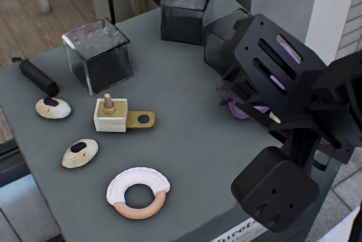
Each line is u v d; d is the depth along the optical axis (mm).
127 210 572
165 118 691
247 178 308
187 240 623
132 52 789
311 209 867
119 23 843
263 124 411
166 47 797
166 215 585
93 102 714
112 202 582
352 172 1471
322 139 323
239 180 314
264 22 334
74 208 592
